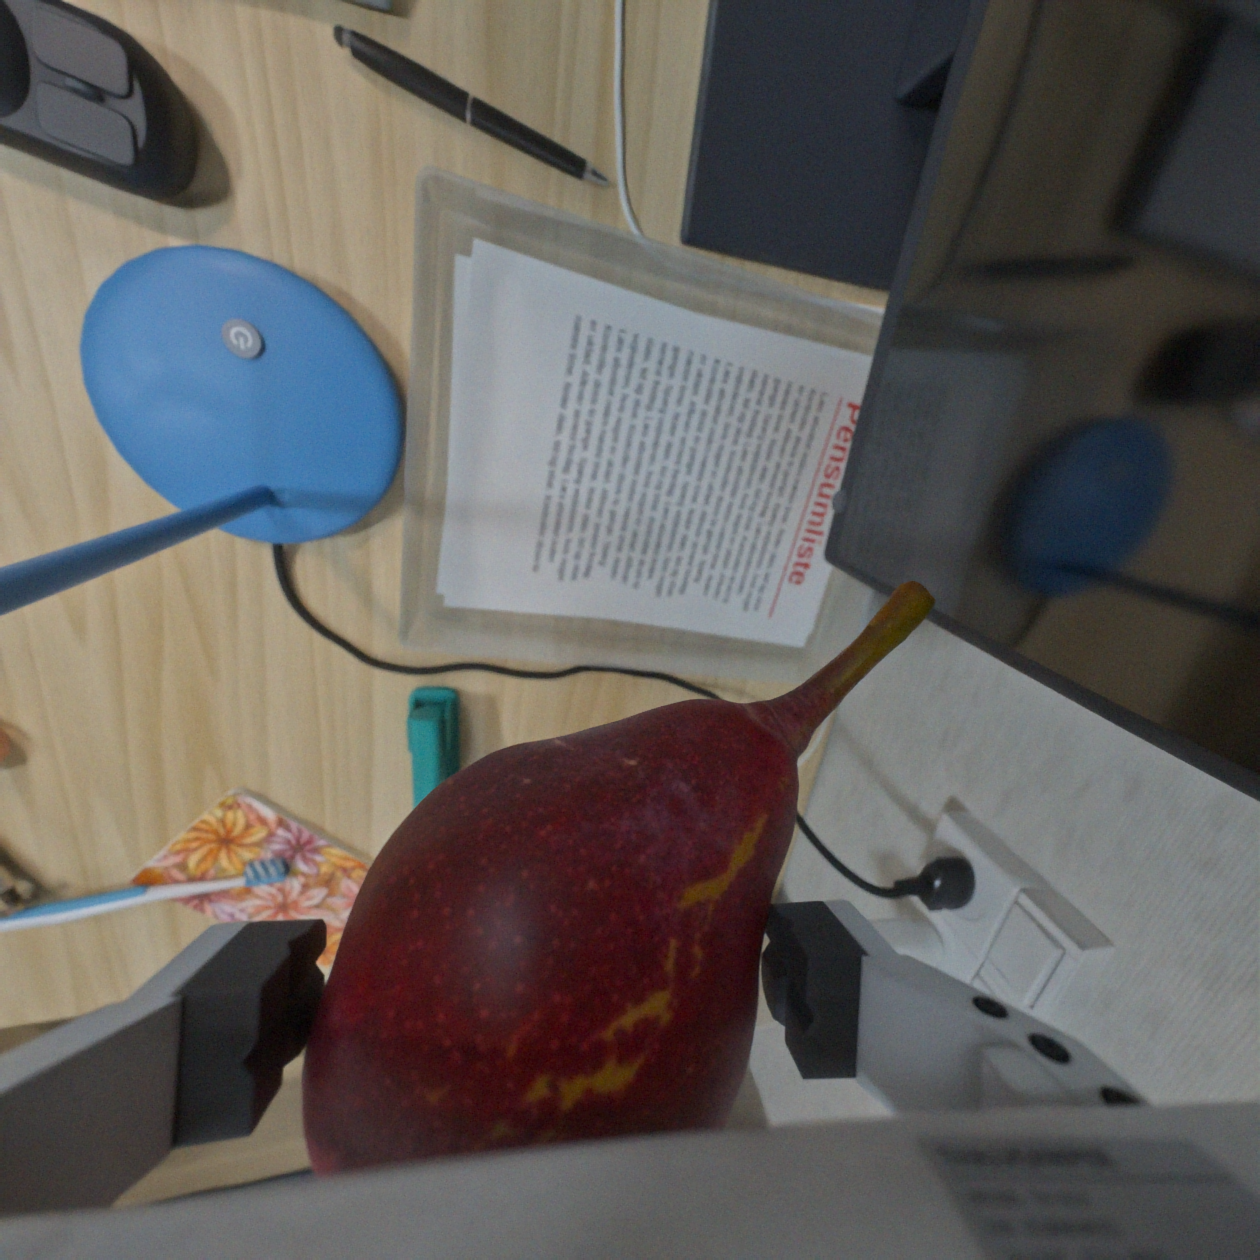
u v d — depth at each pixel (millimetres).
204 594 339
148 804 384
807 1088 512
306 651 366
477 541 355
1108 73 161
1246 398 127
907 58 298
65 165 245
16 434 291
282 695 374
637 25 281
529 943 61
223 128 264
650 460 360
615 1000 61
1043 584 170
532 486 350
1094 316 159
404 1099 59
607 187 304
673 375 342
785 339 351
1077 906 286
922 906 357
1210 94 138
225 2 250
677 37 287
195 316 271
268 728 381
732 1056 70
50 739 353
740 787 79
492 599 373
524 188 296
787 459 381
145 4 245
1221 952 233
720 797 78
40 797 366
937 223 221
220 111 261
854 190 321
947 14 272
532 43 275
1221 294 132
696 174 301
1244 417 127
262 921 79
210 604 342
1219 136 135
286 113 266
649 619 405
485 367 317
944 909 339
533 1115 57
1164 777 253
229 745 380
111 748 363
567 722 434
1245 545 125
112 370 272
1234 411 128
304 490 310
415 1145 59
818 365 360
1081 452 160
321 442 303
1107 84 161
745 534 396
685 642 429
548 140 283
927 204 229
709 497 379
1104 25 164
